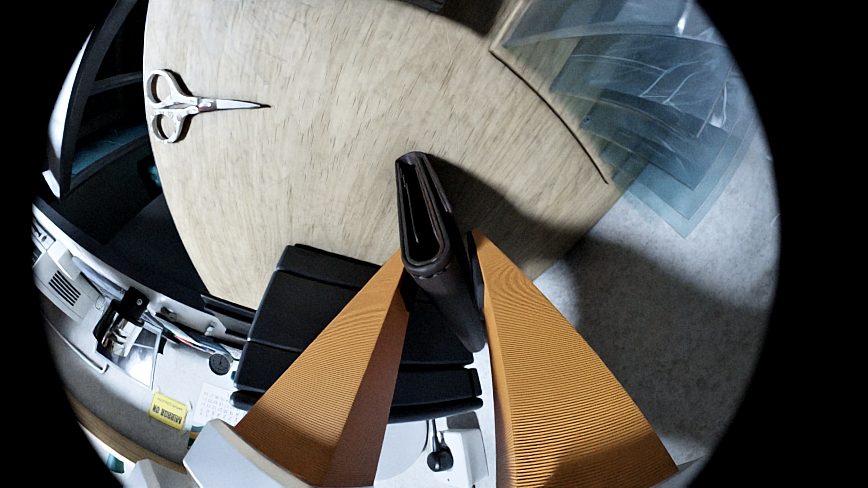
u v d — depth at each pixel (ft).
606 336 0.393
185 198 0.336
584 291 0.513
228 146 0.284
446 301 0.185
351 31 0.198
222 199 0.361
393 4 0.174
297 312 0.354
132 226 0.787
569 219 0.491
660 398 0.172
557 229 0.517
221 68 0.186
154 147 0.227
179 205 0.344
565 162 0.364
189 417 1.009
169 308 0.811
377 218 0.446
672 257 0.263
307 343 0.320
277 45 0.190
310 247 0.493
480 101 0.284
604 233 0.489
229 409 1.381
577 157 0.353
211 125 0.247
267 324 0.305
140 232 0.824
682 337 0.184
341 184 0.380
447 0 0.170
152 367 0.843
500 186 0.407
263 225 0.429
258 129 0.278
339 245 0.496
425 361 0.401
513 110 0.293
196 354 1.566
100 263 0.444
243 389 0.209
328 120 0.291
